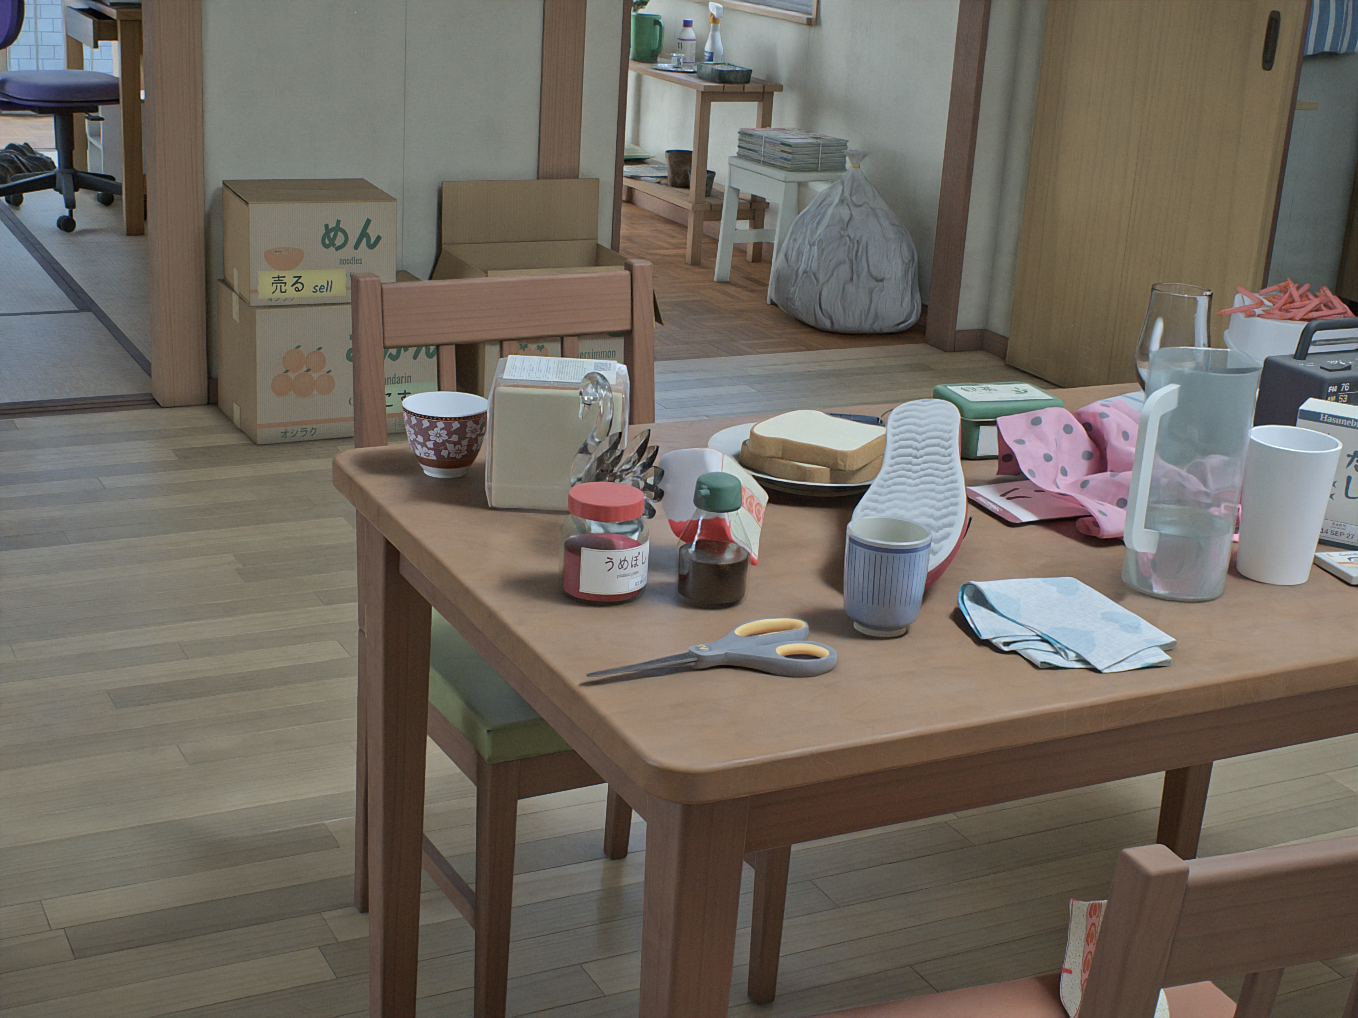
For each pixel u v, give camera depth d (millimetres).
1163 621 1616
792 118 6273
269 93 4365
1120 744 1553
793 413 1969
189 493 3914
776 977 2295
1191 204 4609
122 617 3291
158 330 4425
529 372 1765
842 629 1557
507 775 2016
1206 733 1594
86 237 6194
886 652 1517
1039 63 5135
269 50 4335
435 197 4618
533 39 4606
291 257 4170
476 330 2288
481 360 4446
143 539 3650
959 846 2700
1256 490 1700
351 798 2728
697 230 6306
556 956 2374
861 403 4859
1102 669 1502
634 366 2395
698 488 1567
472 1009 2256
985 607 1584
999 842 2718
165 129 4274
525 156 4689
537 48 4618
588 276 2346
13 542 3595
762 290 6040
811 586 1644
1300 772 2990
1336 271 6000
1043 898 2578
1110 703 1463
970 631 1569
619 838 2594
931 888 2585
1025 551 1761
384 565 1897
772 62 6352
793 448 1877
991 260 5395
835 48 6008
